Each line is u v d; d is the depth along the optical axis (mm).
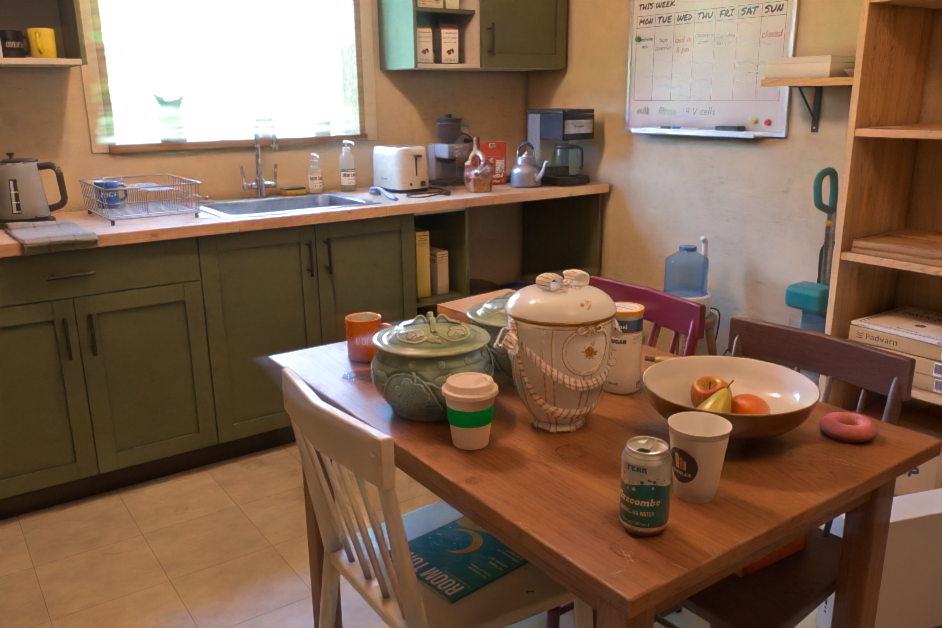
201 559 2373
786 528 1111
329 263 2970
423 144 3849
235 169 3350
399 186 3437
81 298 2539
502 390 1600
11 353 2465
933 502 1979
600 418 1458
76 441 2624
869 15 2275
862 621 1427
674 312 1951
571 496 1178
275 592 2211
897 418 1514
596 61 3701
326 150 3567
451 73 3854
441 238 3536
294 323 2994
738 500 1161
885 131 2287
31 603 2175
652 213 3575
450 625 1356
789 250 3045
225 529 2535
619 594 951
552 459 1297
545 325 1304
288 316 2974
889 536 1903
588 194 3835
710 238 3337
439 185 3736
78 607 2156
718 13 3114
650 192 3564
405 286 3234
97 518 2610
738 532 1077
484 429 1326
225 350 2852
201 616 2113
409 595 1270
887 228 2588
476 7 3513
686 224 3428
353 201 3255
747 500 1161
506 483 1219
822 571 1496
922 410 2703
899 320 2492
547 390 1346
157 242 2637
